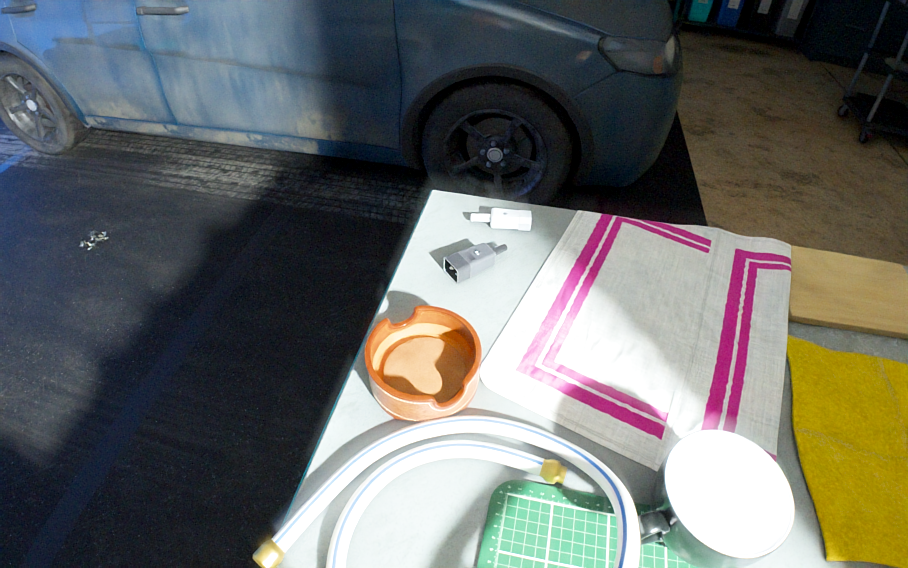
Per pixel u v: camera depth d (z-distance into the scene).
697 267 0.653
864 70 3.799
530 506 0.422
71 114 2.293
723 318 0.586
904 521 0.395
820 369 0.527
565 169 1.892
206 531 1.186
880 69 3.751
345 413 0.489
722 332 0.570
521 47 1.633
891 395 0.498
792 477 0.441
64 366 1.528
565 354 0.544
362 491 0.417
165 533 1.174
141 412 1.424
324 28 1.712
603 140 1.818
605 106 1.726
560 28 1.588
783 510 0.355
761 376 0.523
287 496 1.265
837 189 2.406
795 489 0.432
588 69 1.648
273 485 1.285
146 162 2.444
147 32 1.848
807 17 3.926
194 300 1.762
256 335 1.653
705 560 0.339
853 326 0.568
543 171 1.923
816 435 0.466
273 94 1.954
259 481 1.291
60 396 1.445
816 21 3.761
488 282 0.627
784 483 0.360
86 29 1.894
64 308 1.713
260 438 1.383
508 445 0.468
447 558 0.393
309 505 0.405
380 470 0.431
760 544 0.362
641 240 0.691
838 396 0.501
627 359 0.540
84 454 1.312
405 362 0.517
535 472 0.435
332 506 0.421
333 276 1.866
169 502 1.234
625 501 0.362
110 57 1.988
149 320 1.687
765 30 4.011
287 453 1.353
